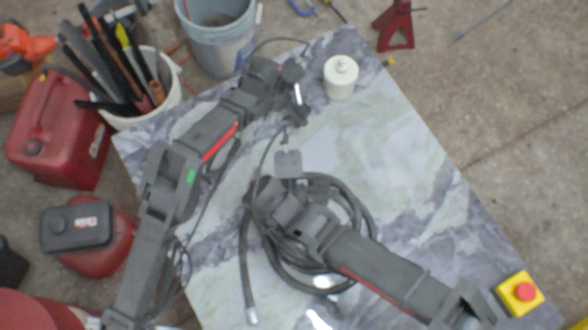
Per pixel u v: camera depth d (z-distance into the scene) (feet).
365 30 7.458
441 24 7.508
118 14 6.168
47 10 7.551
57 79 5.863
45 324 4.132
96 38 5.366
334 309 3.429
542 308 3.439
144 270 2.774
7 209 6.457
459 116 6.973
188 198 2.625
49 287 6.116
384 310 3.429
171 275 3.071
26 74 6.486
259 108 3.219
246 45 6.651
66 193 6.539
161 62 5.919
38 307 4.157
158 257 2.757
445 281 3.500
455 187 3.743
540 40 7.427
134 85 6.244
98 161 6.509
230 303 3.438
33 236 6.336
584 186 6.625
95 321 3.324
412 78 7.178
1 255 5.264
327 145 3.854
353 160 3.813
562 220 6.460
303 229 2.404
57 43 6.297
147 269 2.768
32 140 5.658
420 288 2.087
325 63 4.109
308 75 4.068
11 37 5.855
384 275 2.168
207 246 3.575
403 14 6.825
